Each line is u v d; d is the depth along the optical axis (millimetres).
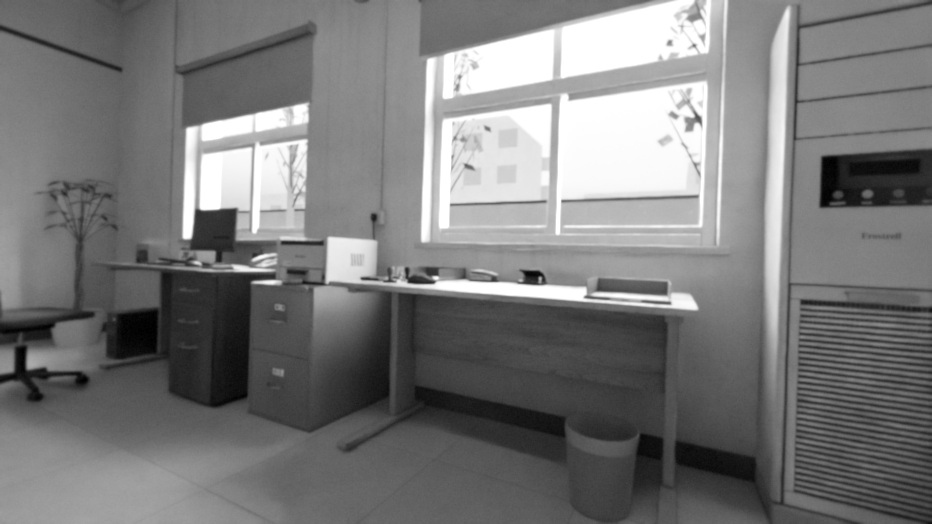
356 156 2620
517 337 1914
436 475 1591
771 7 1623
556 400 1999
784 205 1347
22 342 2322
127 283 3953
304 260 2114
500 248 2121
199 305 2211
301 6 2877
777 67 1465
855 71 1270
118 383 2528
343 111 2678
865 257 1252
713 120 1795
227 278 2218
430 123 2425
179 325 2298
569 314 1803
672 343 1489
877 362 1238
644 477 1627
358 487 1492
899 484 1212
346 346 2124
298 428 1958
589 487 1351
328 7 2754
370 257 2330
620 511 1345
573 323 1794
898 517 1212
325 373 2000
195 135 3580
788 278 1343
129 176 3964
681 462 1735
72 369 2779
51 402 2194
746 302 1647
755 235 1636
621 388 1862
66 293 3743
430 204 2452
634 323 1679
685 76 1863
